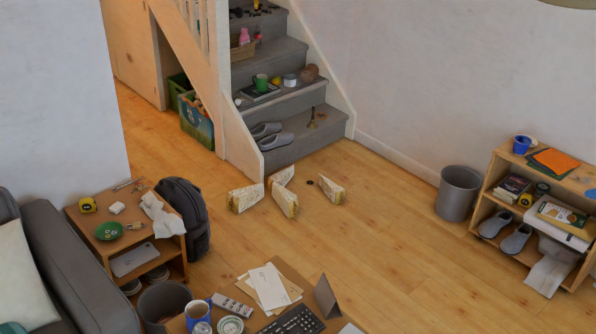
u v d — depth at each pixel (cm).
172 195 253.1
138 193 248.9
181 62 343.3
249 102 338.9
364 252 284.3
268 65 357.0
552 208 255.3
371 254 283.2
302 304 195.8
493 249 289.6
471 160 307.3
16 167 216.1
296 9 371.9
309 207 313.7
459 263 279.9
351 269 273.7
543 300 261.0
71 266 189.9
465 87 291.9
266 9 373.2
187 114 357.3
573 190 237.1
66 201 240.3
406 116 332.6
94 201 235.3
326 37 360.8
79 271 188.0
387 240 292.6
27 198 226.1
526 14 251.1
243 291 202.1
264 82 341.5
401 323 246.6
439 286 266.2
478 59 279.3
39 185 227.1
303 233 294.9
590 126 248.0
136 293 247.2
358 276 269.9
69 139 226.7
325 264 276.0
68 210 237.1
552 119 260.8
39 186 227.4
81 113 224.8
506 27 261.0
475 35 275.4
